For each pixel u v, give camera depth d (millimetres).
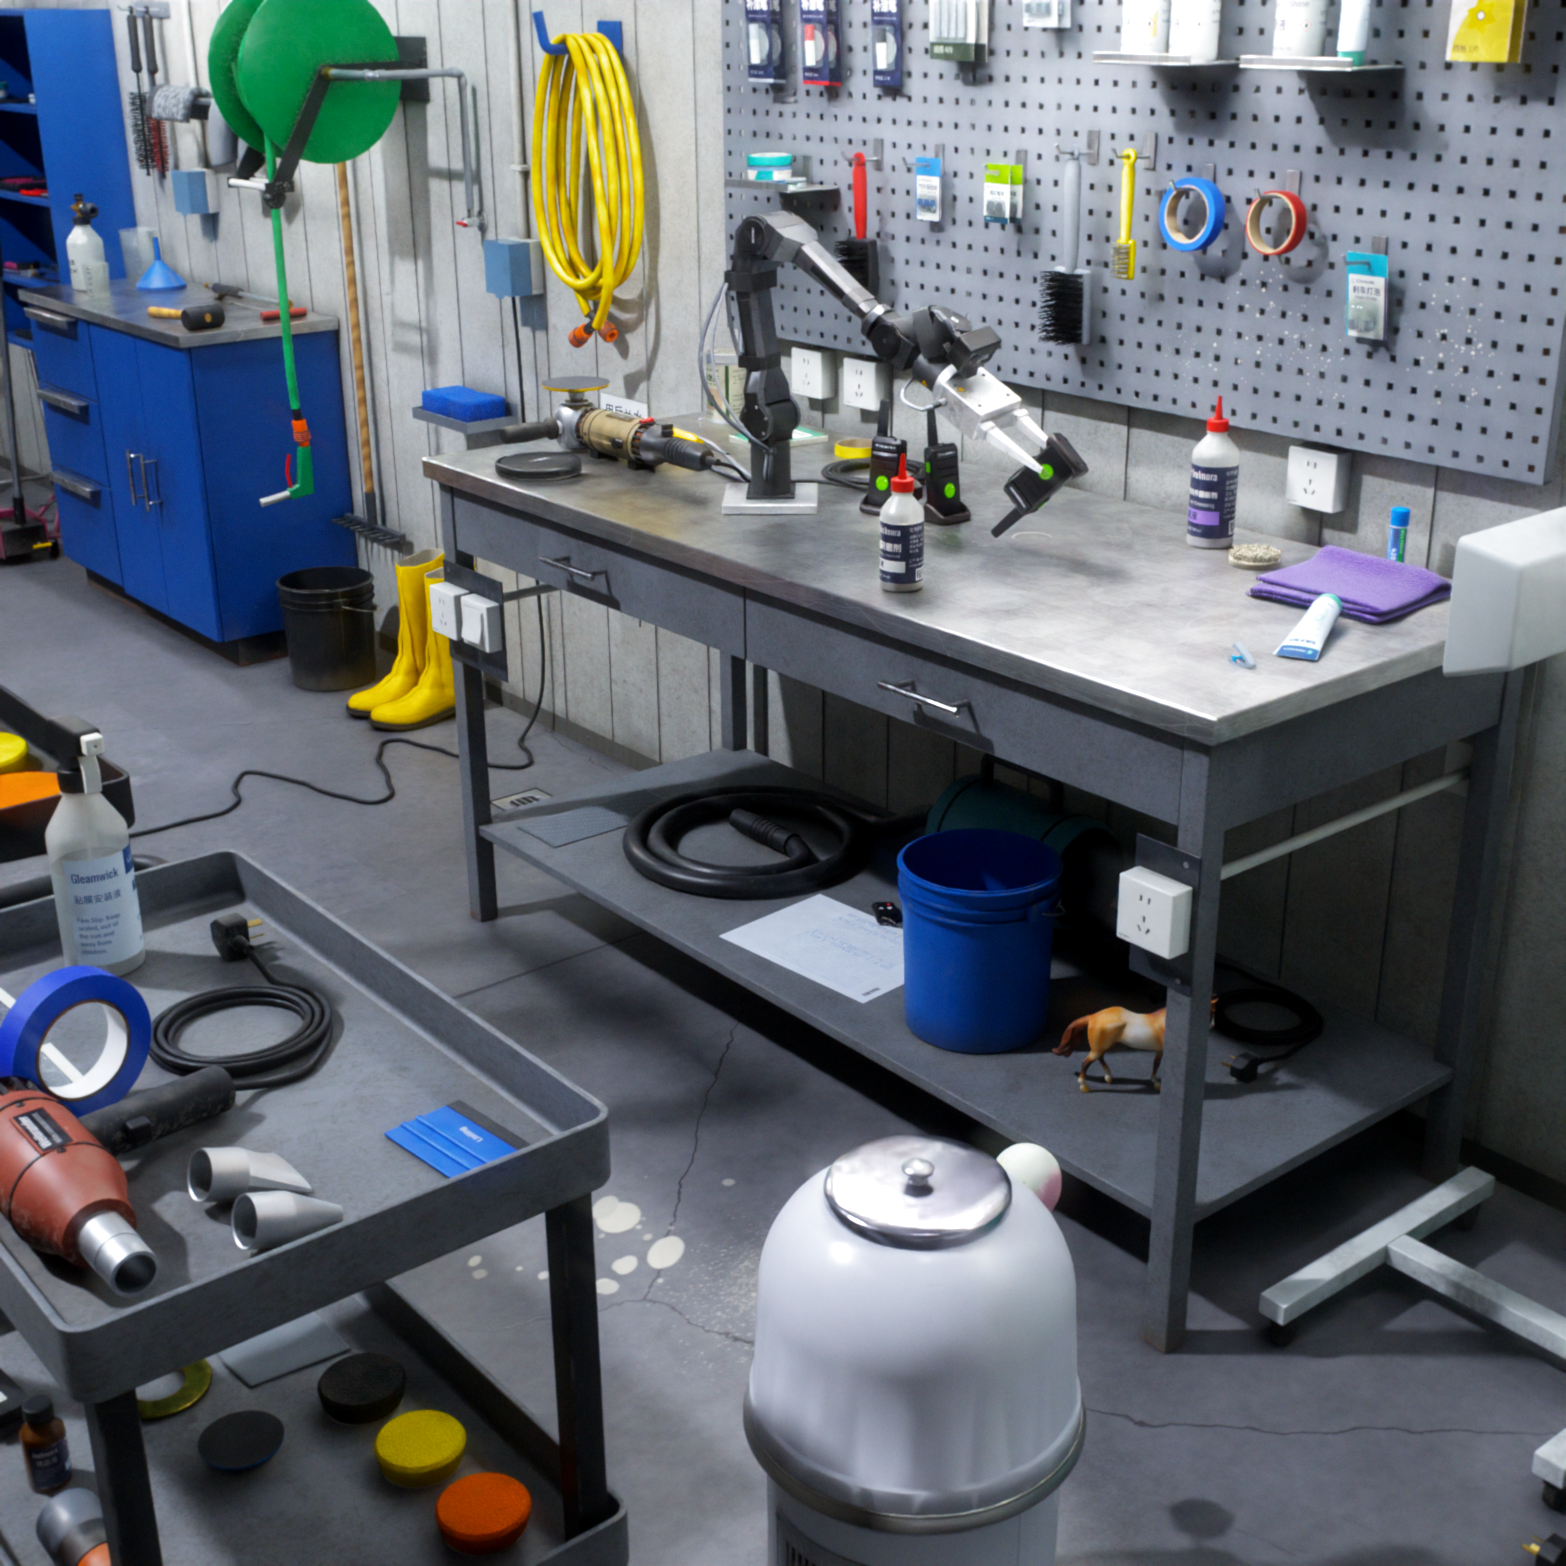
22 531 6314
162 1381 1878
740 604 3006
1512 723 2771
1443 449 2758
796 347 3799
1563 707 2765
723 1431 2536
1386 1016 3132
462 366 4831
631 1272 2850
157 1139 1541
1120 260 3049
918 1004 3031
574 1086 1546
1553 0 2487
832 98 3532
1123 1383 2615
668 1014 3557
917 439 3646
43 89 5838
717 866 3564
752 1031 3497
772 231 3054
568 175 4294
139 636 5646
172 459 5254
